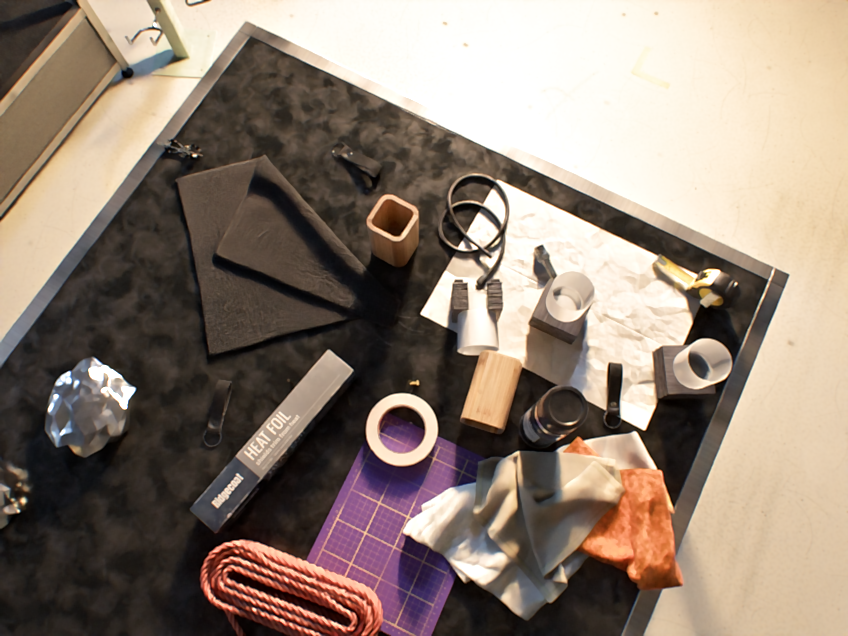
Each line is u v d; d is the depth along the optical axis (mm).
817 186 2101
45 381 1078
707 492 1819
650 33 2276
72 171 2117
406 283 1129
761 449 1854
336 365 1031
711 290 1065
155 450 1045
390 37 2272
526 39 2269
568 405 851
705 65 2237
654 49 2257
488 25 2286
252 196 1166
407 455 1021
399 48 2258
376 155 1203
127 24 2288
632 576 959
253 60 1264
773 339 1950
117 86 2212
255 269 1125
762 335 1101
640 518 976
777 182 2105
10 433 1053
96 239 1154
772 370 1922
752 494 1818
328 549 998
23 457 1041
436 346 1095
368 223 1035
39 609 976
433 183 1186
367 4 2313
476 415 991
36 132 1987
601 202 1177
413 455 1021
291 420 1005
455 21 2292
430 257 1143
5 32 1890
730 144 2146
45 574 990
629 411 1062
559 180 1188
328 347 1095
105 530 1009
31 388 1074
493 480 998
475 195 1179
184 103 1236
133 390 1063
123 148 2142
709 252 1146
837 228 2057
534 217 1165
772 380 1913
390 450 1023
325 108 1233
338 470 1035
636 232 1157
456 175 1191
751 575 1756
